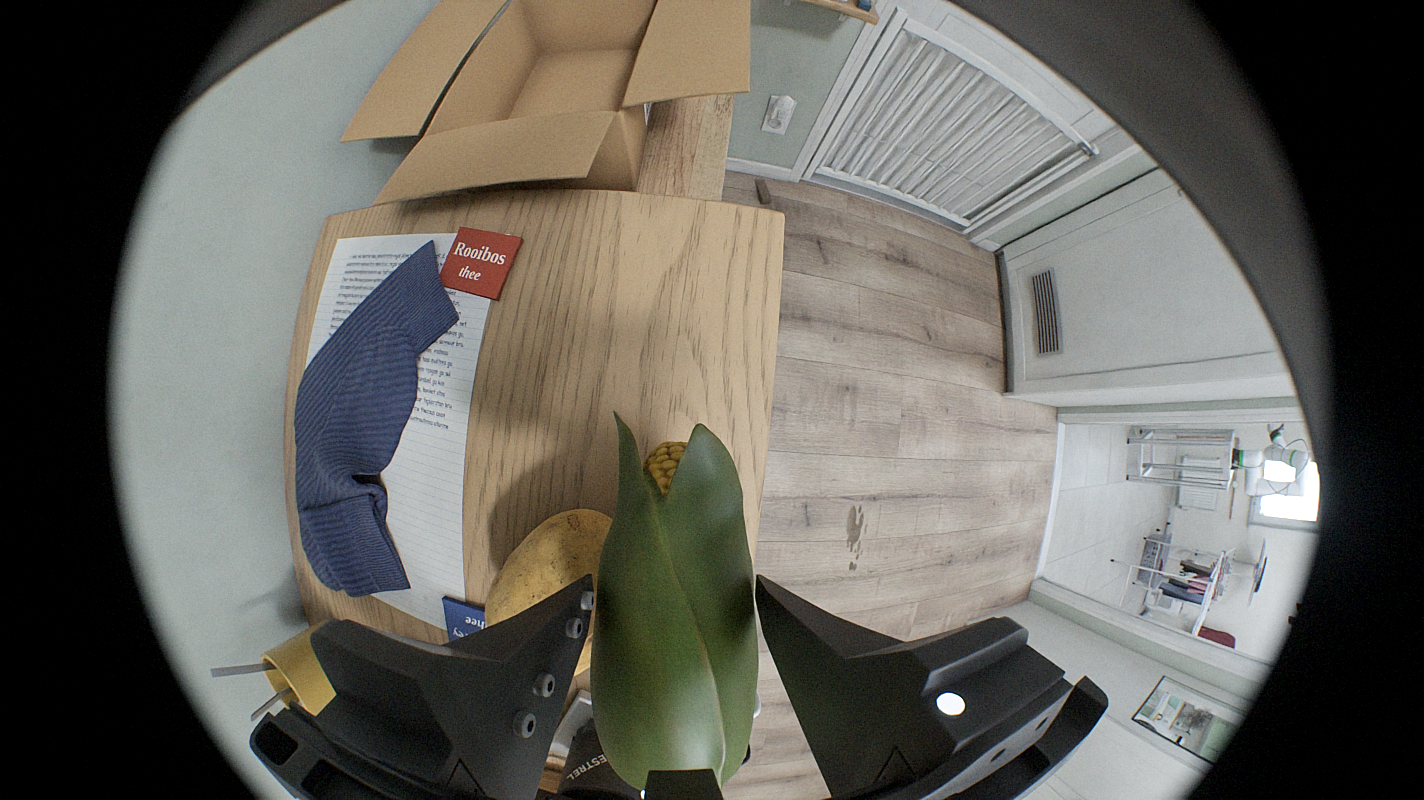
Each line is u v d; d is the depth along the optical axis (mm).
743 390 204
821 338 1165
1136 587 1541
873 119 885
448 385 180
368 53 121
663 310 201
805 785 1049
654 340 200
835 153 1097
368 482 166
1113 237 653
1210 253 288
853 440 1160
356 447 159
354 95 136
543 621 66
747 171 1157
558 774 161
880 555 1152
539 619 66
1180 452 1683
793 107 810
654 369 199
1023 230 1080
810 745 59
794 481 1125
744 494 201
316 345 161
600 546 141
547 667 61
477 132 173
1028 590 1266
